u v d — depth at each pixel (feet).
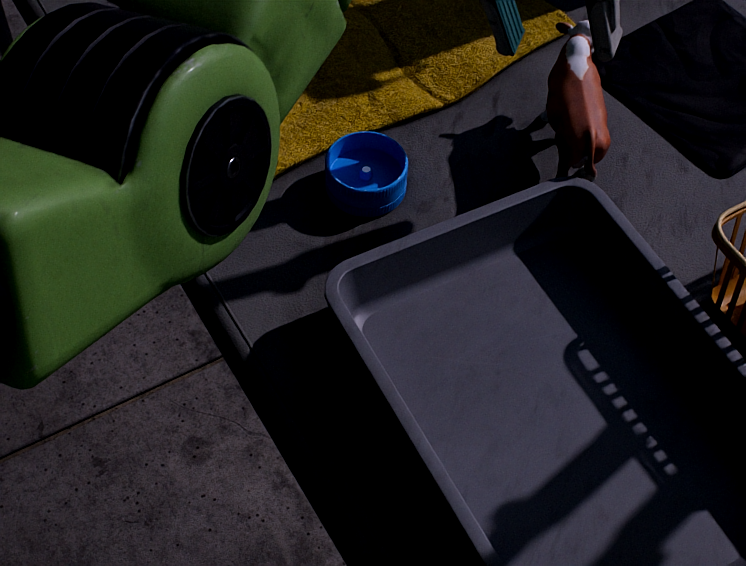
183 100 1.224
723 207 2.608
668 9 3.039
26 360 1.141
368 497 2.126
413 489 2.140
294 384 2.273
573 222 2.504
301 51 1.463
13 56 1.282
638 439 2.212
